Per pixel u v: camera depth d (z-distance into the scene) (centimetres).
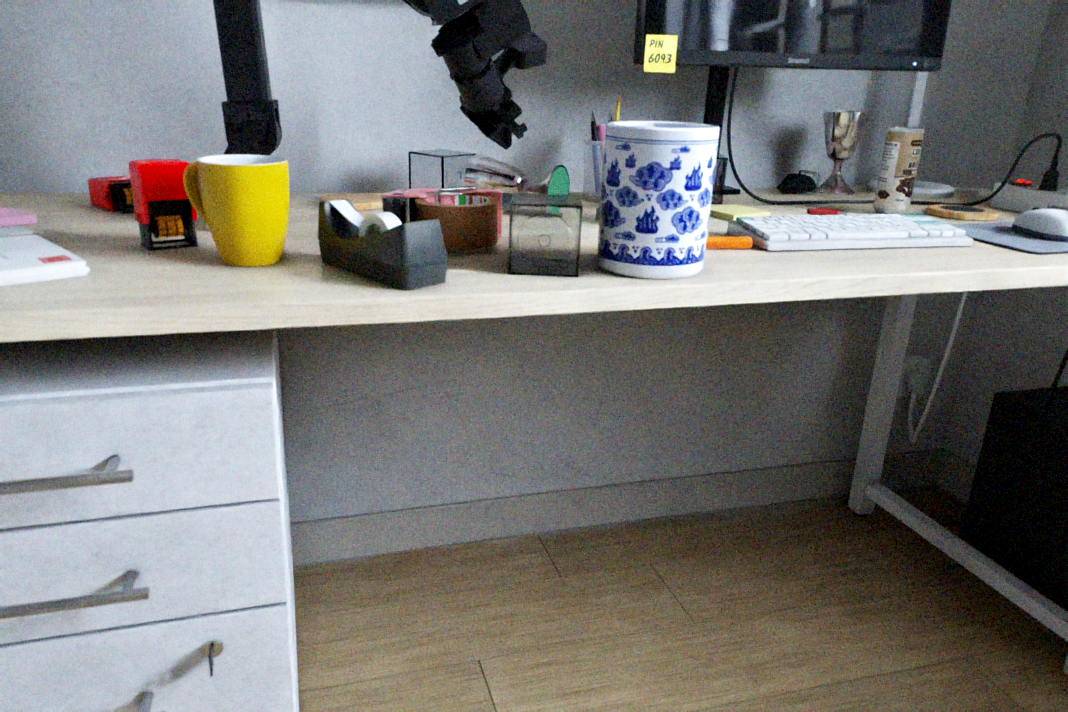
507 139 117.9
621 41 145.3
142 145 129.8
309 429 153.2
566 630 144.9
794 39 126.6
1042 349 172.9
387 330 150.9
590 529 176.5
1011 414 156.0
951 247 107.9
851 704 130.7
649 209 84.4
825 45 128.3
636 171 83.7
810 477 190.3
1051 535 149.7
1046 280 98.8
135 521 80.4
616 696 130.3
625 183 84.8
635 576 160.8
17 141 125.1
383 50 134.9
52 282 77.9
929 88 165.9
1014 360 179.6
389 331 151.1
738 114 156.2
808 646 143.4
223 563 84.5
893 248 106.3
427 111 140.0
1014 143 176.1
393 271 79.3
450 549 167.6
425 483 163.9
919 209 138.1
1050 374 171.6
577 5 141.2
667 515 182.5
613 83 147.4
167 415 77.8
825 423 187.6
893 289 93.0
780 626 148.2
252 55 98.6
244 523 83.7
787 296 89.3
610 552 168.4
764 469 186.6
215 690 89.2
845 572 165.0
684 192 83.9
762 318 173.2
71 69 123.9
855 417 189.4
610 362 166.5
